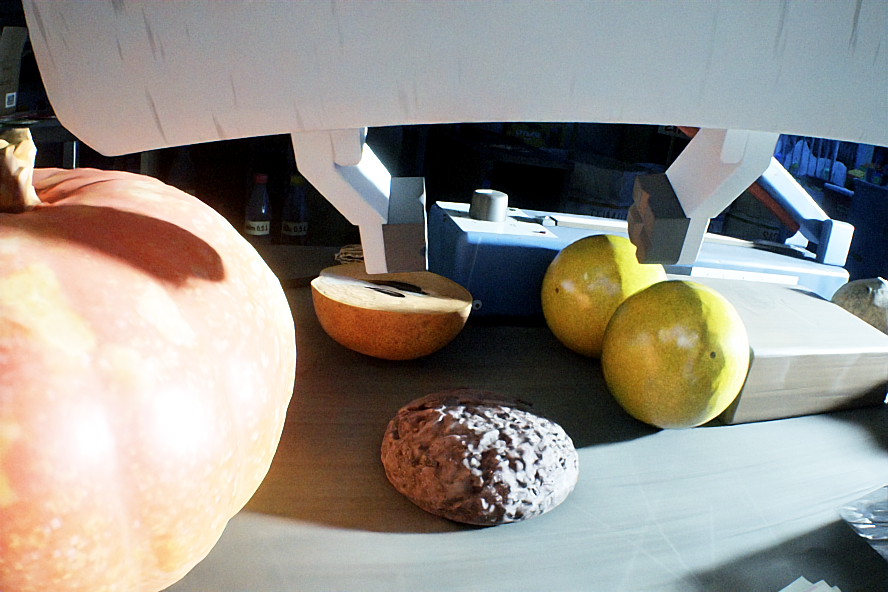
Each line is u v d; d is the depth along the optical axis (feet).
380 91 0.337
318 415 0.806
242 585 0.505
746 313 1.033
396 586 0.543
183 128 0.343
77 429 0.293
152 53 0.302
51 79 0.293
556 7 0.303
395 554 0.586
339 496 0.658
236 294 0.480
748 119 0.357
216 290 0.459
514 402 0.765
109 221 0.432
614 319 0.878
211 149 5.326
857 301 1.221
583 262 0.998
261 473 0.485
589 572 0.592
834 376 0.958
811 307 1.147
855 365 0.968
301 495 0.647
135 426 0.331
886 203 10.026
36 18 0.256
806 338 0.956
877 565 0.598
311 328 1.057
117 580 0.324
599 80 0.337
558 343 1.148
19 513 0.253
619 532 0.659
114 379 0.328
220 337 0.434
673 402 0.792
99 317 0.340
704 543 0.647
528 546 0.623
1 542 0.246
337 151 0.395
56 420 0.282
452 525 0.641
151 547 0.347
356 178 0.429
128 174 0.553
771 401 0.926
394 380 0.929
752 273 1.296
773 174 1.307
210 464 0.383
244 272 0.522
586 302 0.982
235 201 5.580
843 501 0.735
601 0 0.300
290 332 0.576
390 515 0.642
